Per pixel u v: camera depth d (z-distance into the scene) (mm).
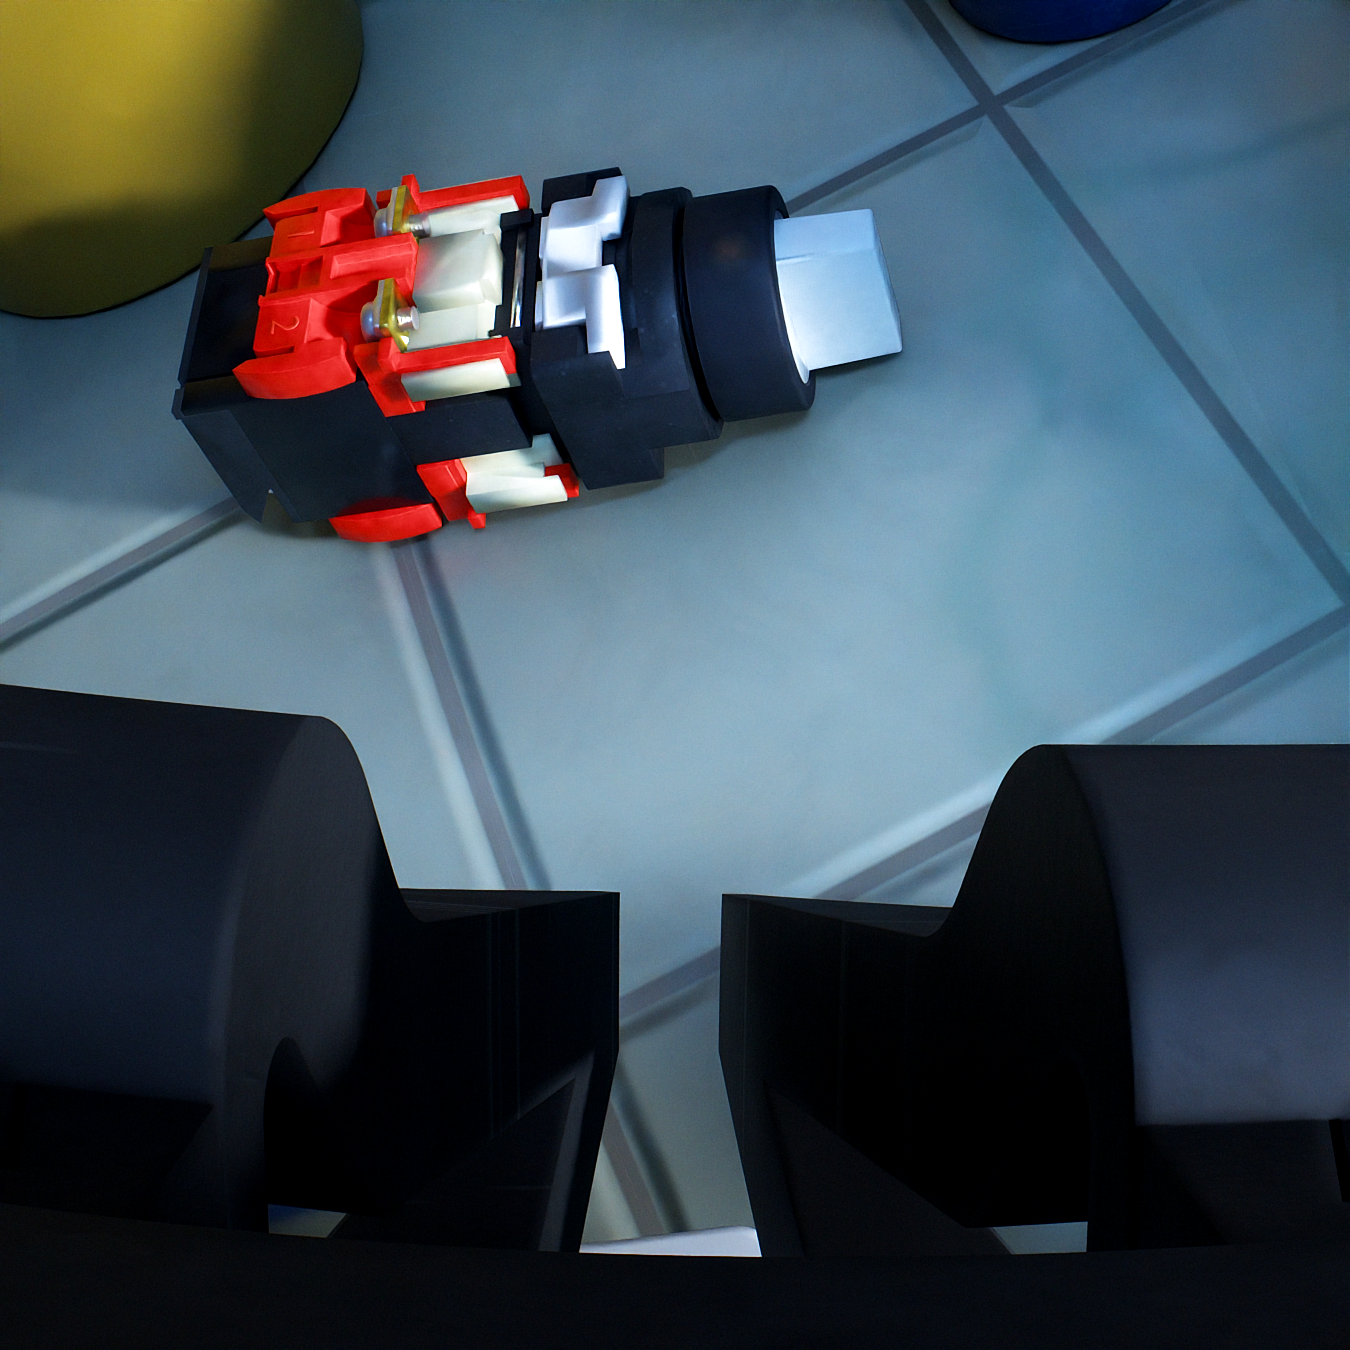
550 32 346
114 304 320
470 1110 70
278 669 266
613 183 271
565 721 253
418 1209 85
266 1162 54
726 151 318
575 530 273
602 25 345
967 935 63
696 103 326
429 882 240
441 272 256
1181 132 302
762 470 275
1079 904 52
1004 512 263
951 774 239
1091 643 248
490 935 75
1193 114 304
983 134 309
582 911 100
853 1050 78
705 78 330
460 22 353
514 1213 86
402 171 330
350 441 258
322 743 52
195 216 317
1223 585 250
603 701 254
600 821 243
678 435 263
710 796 243
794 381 262
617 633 261
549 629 263
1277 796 54
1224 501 258
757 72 329
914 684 248
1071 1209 61
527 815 245
